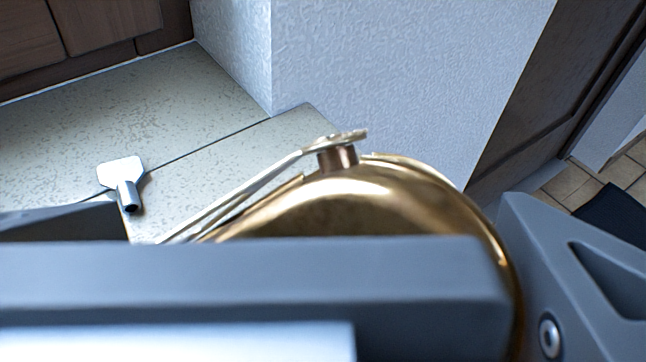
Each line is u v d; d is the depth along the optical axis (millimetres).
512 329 77
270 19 259
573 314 67
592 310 65
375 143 434
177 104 311
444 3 355
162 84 323
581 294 68
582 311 65
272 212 87
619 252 76
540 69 1011
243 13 281
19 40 260
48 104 301
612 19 1098
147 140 289
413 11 337
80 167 271
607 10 1035
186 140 292
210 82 328
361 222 79
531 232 81
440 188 81
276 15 259
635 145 1756
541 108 1208
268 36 269
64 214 75
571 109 1414
